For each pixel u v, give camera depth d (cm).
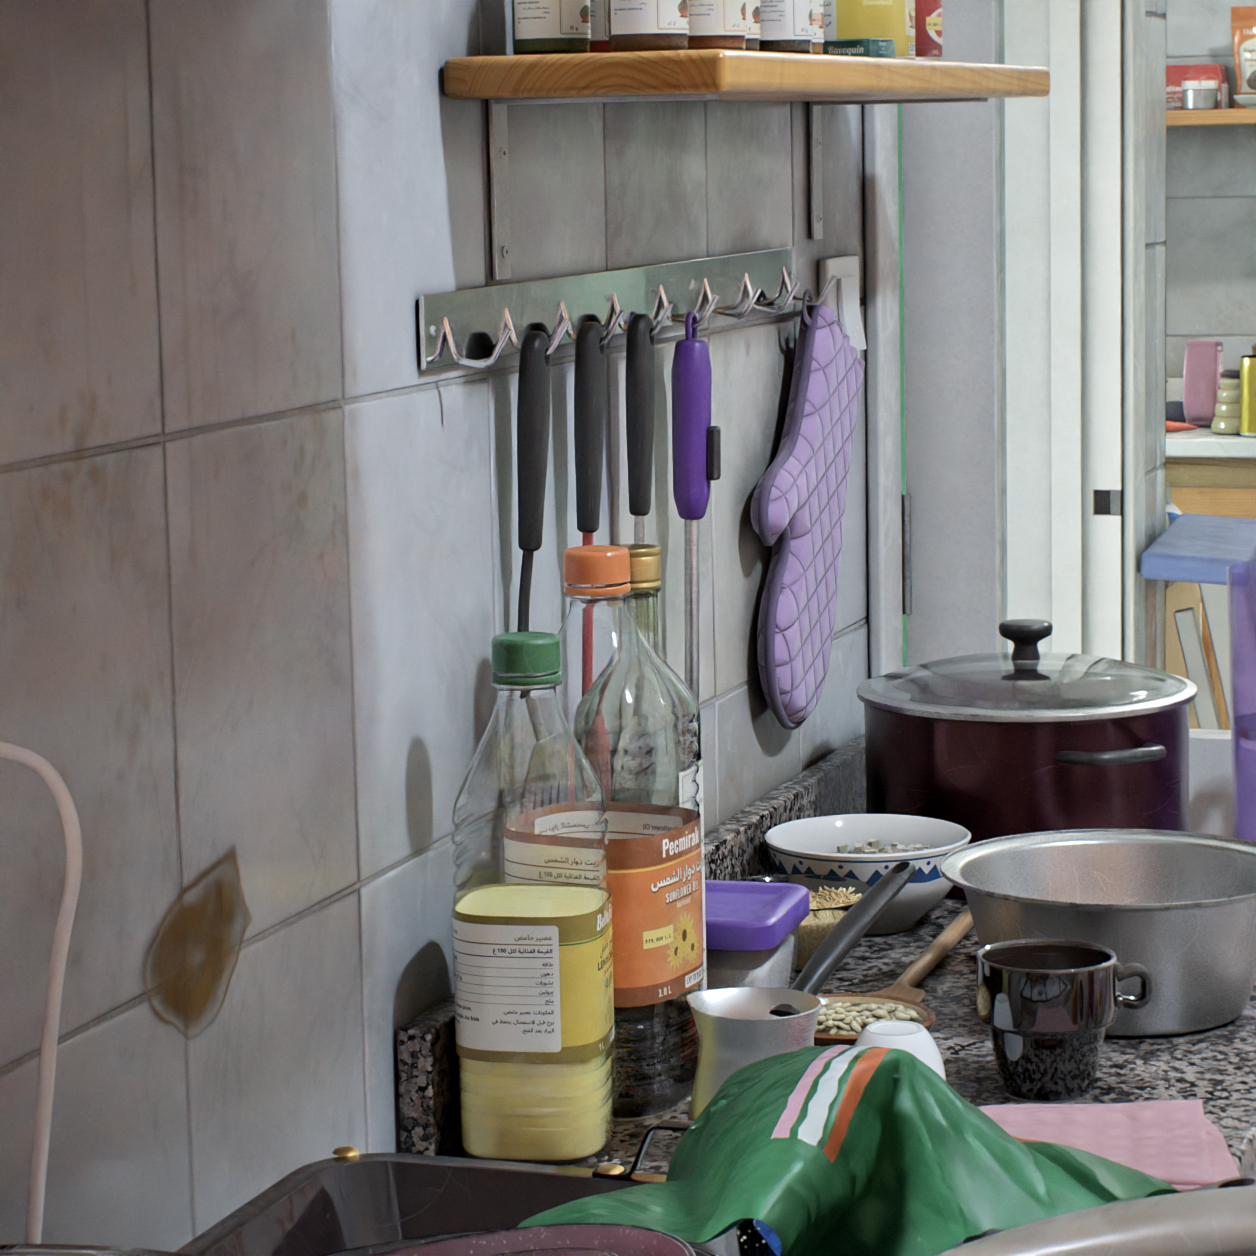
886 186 269.0
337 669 175.8
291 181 169.1
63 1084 149.5
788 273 247.5
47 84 145.9
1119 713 239.9
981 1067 199.5
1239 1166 180.7
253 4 164.5
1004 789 240.4
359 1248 132.8
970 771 241.1
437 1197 151.6
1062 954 196.6
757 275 240.4
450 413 189.2
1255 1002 212.9
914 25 228.5
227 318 162.7
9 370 143.5
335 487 175.0
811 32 203.9
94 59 149.7
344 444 176.2
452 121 188.3
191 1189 161.8
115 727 153.1
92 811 151.3
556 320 202.9
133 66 153.1
